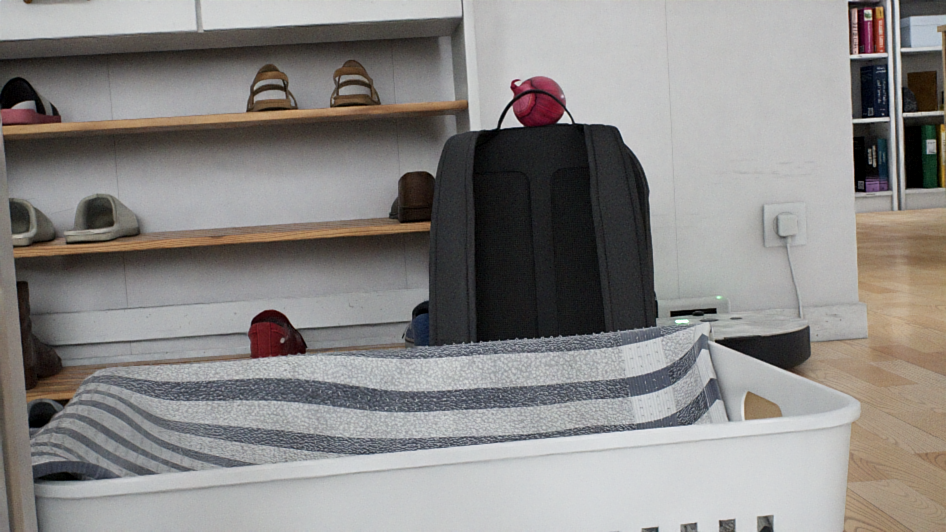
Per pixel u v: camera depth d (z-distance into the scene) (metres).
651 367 1.062
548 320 1.984
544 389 1.041
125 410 0.923
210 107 2.577
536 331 1.986
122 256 2.585
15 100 2.418
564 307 1.972
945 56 5.241
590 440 0.732
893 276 3.809
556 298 1.979
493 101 2.620
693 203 2.668
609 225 1.874
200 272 2.599
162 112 2.570
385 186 2.616
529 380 1.045
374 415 1.011
